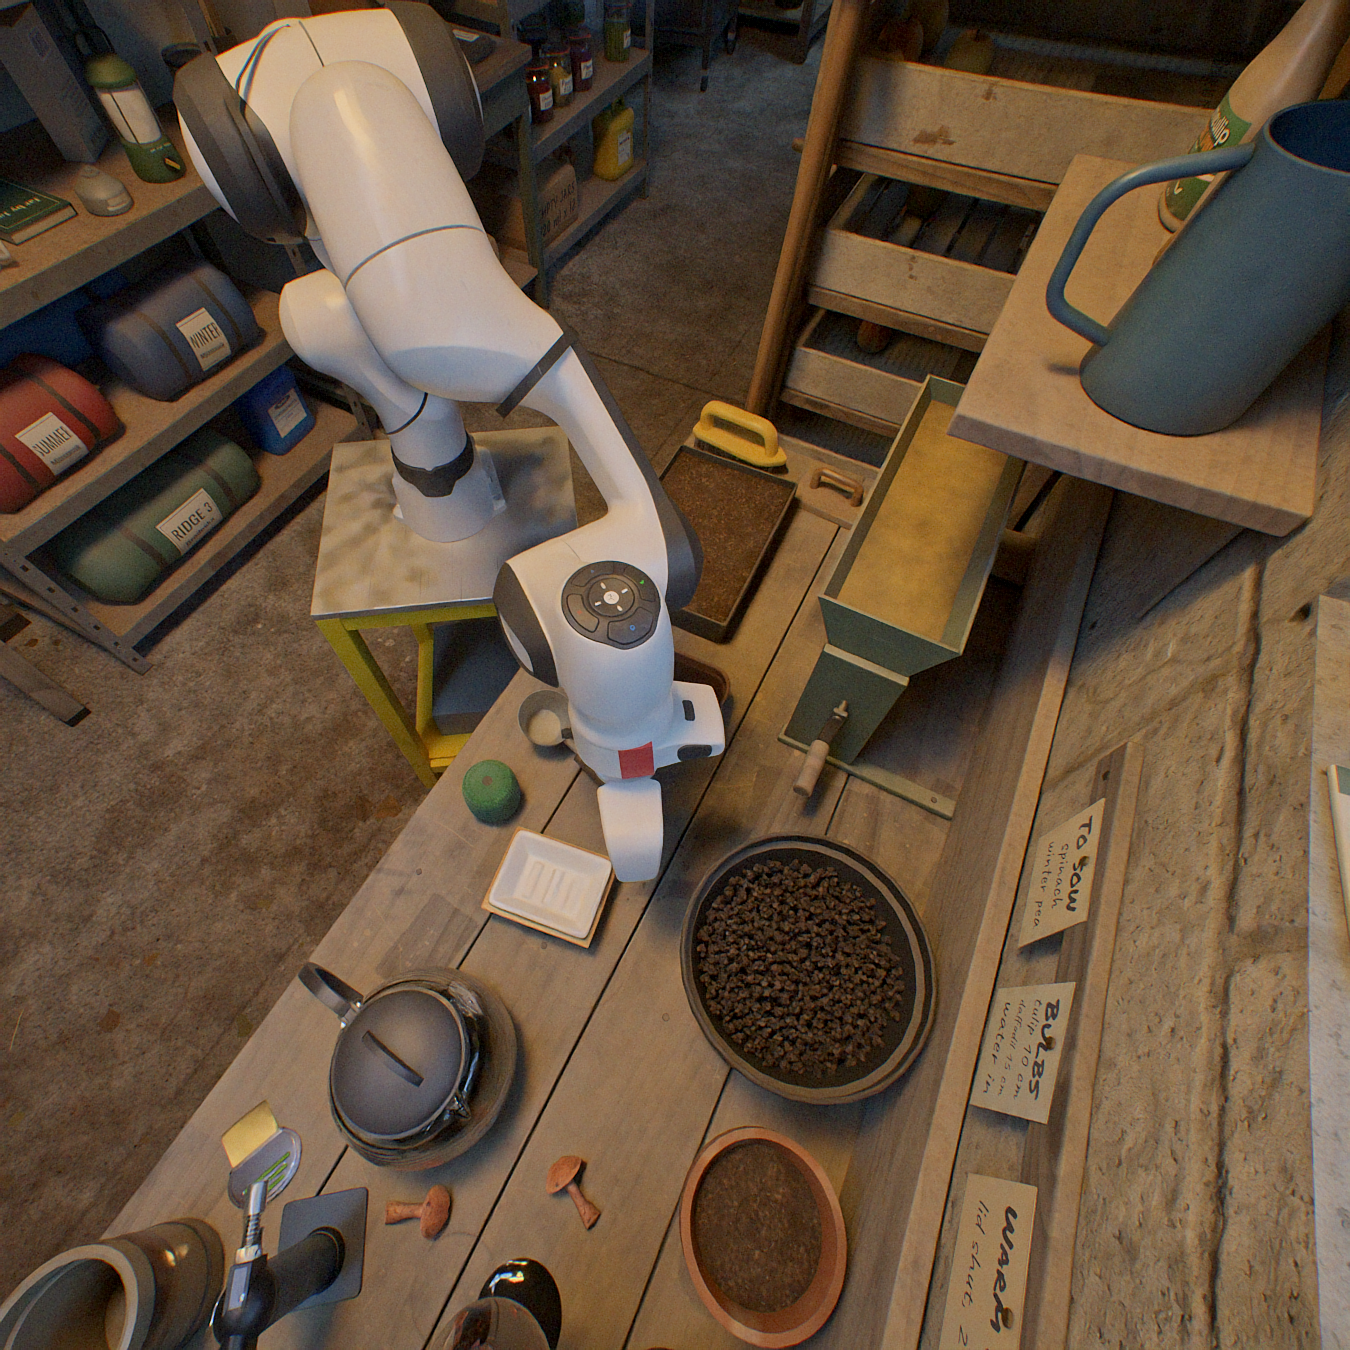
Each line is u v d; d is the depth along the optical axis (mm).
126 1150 1351
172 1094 1396
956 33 1140
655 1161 639
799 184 967
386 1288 595
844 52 843
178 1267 548
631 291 2858
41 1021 1463
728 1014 603
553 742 832
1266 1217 281
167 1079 1406
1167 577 586
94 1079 1410
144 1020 1462
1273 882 345
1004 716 789
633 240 3060
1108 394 489
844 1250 519
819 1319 501
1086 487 901
